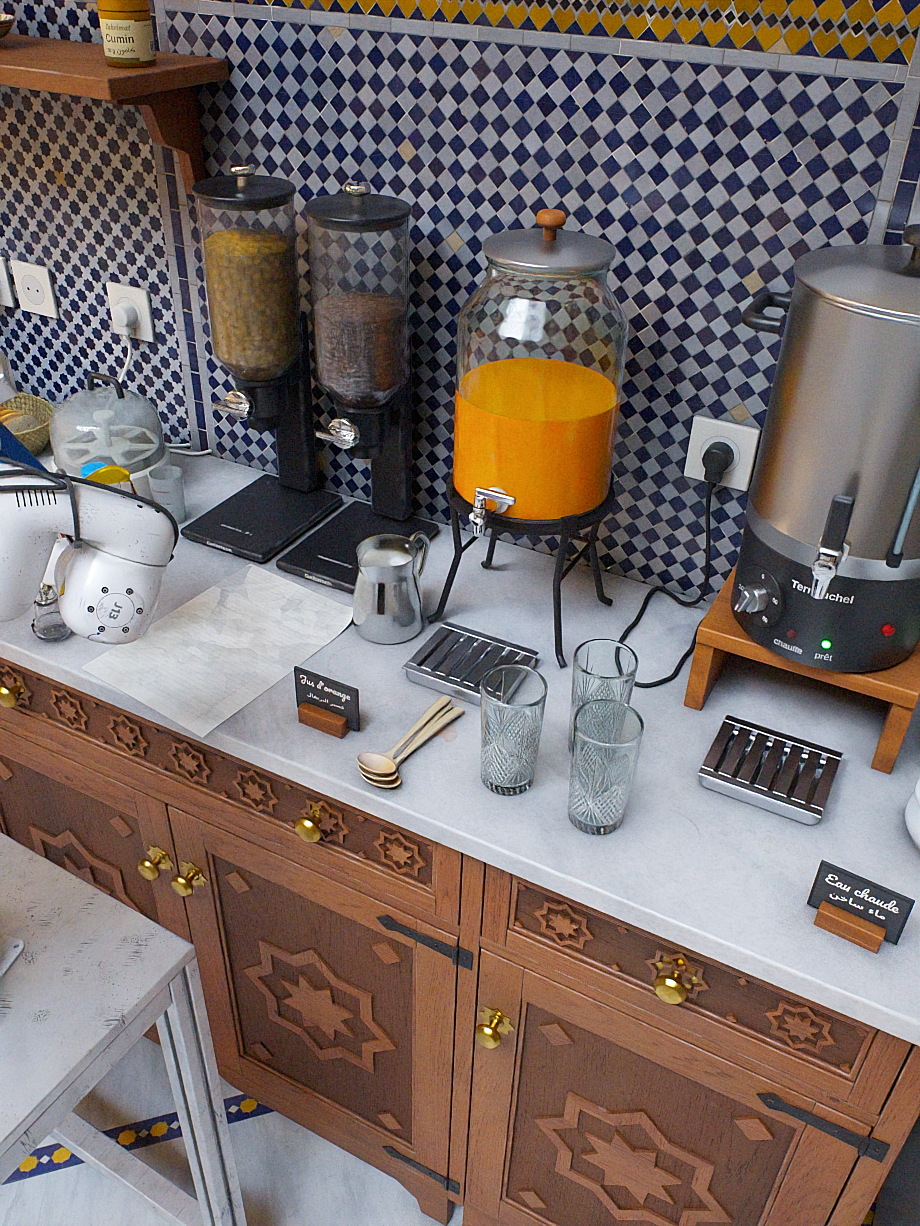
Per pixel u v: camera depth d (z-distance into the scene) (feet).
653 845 3.463
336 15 4.123
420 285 4.559
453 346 4.636
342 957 4.440
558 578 4.093
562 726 3.942
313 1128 5.401
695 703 4.028
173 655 4.223
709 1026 3.491
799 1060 3.370
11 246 5.627
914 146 3.422
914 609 3.493
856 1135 3.407
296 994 4.766
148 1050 5.982
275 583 4.675
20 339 5.972
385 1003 4.464
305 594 4.611
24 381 6.142
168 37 4.528
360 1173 5.450
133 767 4.413
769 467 3.441
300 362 4.846
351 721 3.838
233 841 4.333
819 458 3.230
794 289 3.229
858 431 3.113
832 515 3.123
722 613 3.901
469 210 4.274
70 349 5.817
